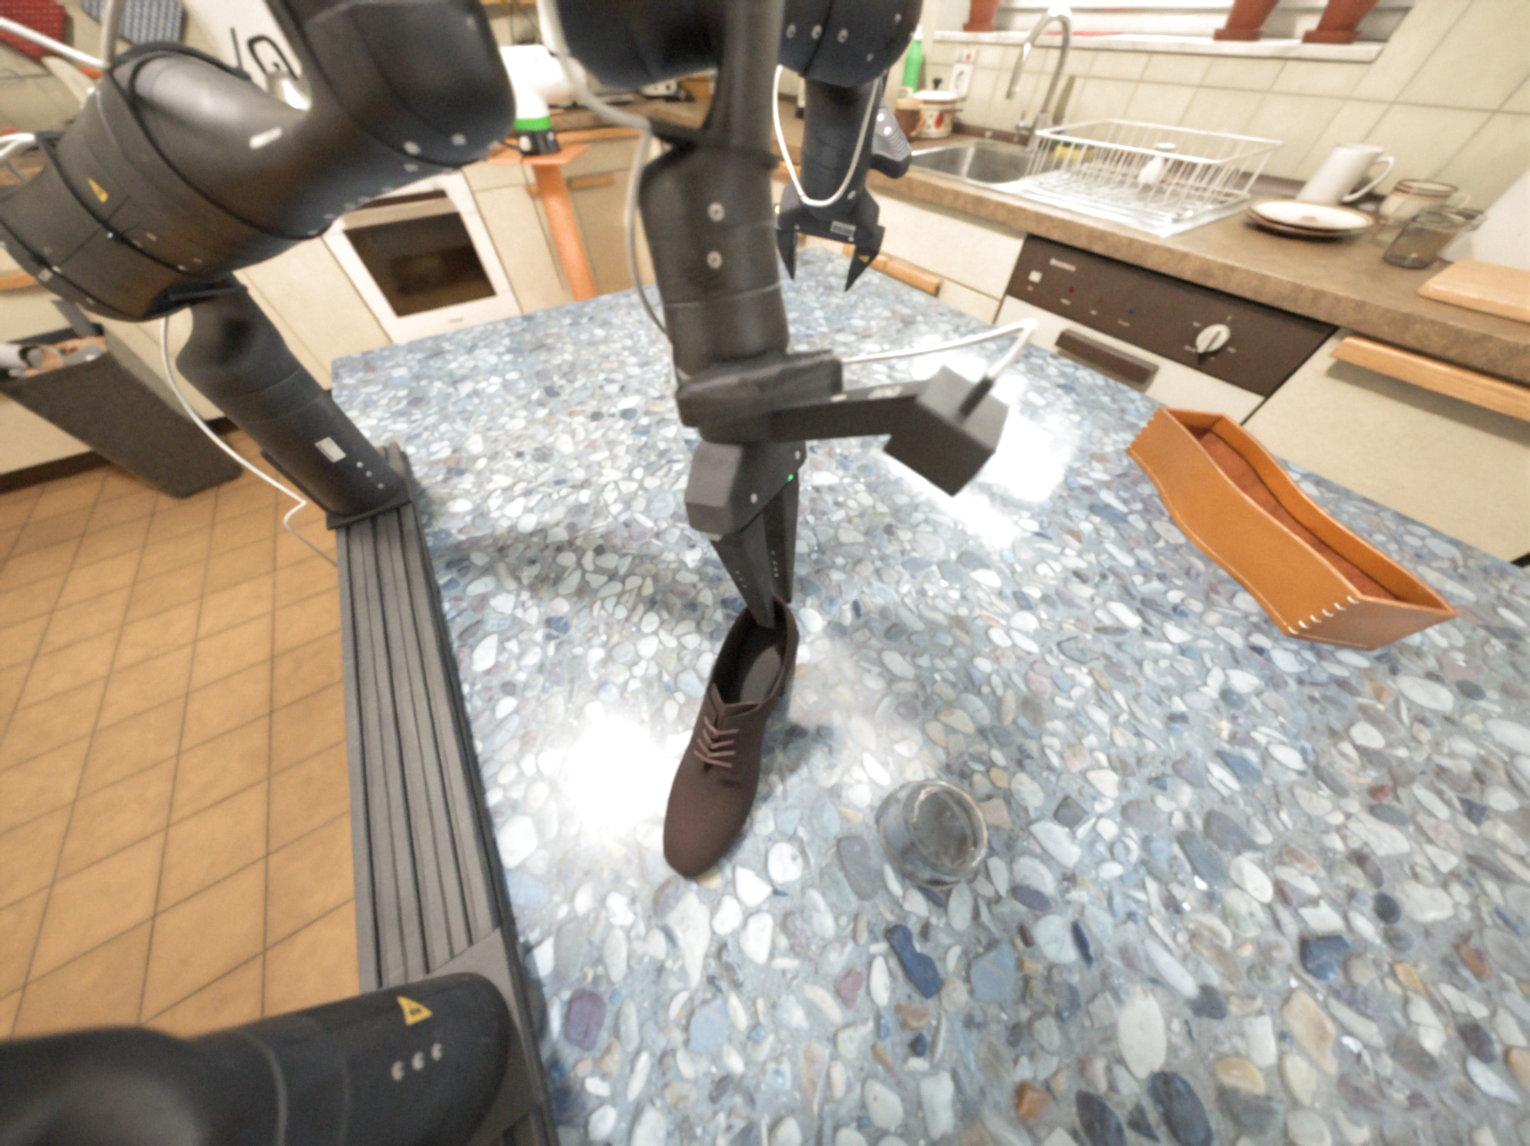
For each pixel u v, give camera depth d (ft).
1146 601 1.754
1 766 3.645
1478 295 2.083
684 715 1.489
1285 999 1.055
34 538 5.223
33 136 0.913
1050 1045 1.012
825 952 1.115
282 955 2.901
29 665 4.207
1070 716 1.476
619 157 6.659
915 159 4.412
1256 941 1.120
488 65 0.692
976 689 1.536
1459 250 2.443
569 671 1.591
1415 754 1.393
